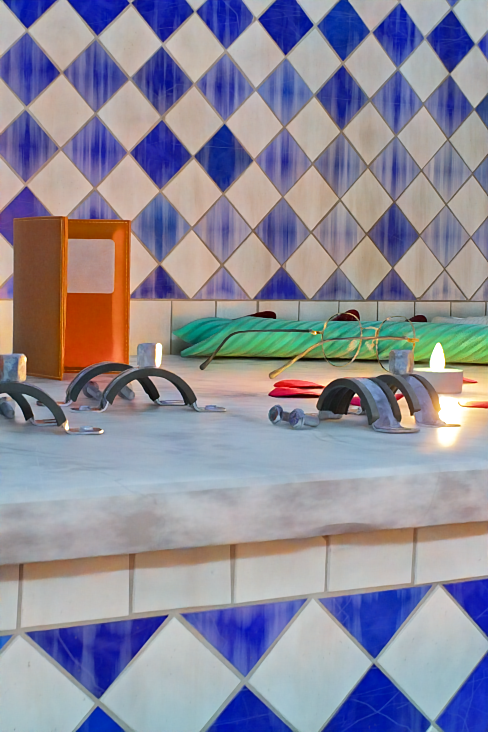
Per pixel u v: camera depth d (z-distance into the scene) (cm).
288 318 156.3
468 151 167.0
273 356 144.1
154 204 147.5
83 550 60.5
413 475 68.9
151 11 145.8
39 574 61.3
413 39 162.1
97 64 143.3
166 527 62.4
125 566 63.2
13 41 138.8
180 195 148.8
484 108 167.7
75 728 62.7
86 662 62.6
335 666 69.2
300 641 68.1
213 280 151.4
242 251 152.9
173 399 99.7
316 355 142.9
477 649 73.5
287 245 155.6
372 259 161.3
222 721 66.2
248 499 64.3
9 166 139.5
